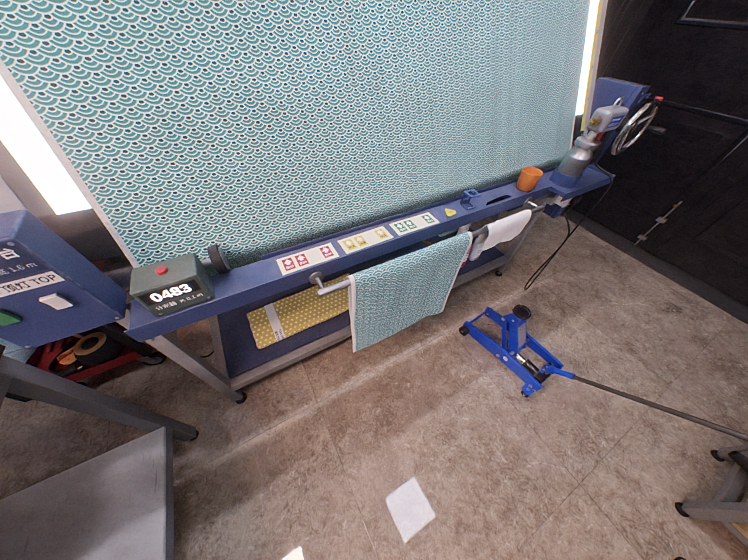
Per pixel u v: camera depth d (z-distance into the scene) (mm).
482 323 1456
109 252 479
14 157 394
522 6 719
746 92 1355
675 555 870
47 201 424
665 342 1429
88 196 443
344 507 912
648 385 1260
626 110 762
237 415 1090
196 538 844
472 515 913
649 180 1790
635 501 960
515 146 876
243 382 1019
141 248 498
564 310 1546
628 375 1290
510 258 1582
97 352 997
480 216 780
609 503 953
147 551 665
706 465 1048
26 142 395
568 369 1296
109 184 451
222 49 463
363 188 666
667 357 1367
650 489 987
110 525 693
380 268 609
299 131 560
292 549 838
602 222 2127
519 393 1205
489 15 678
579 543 878
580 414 1156
